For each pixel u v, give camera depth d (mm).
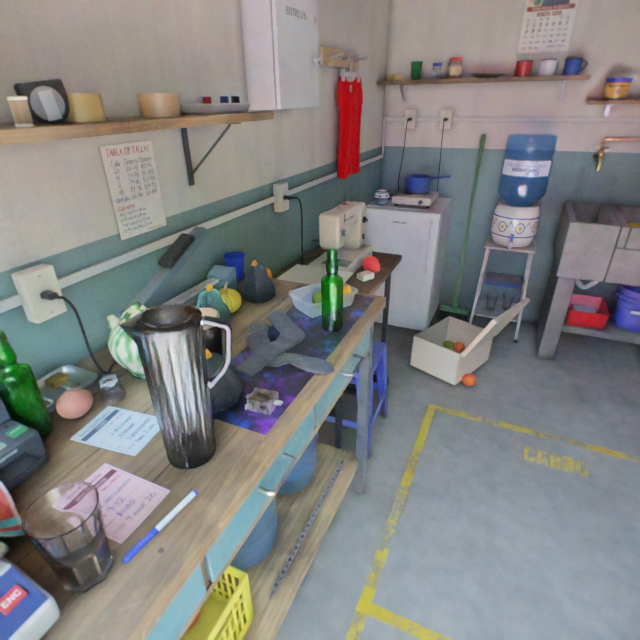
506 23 2420
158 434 831
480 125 2688
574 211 2643
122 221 1114
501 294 3088
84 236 1026
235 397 882
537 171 2393
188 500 685
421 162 2928
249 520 828
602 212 2494
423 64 2674
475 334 2651
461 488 1788
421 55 2658
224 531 744
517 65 2363
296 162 1910
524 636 1297
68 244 993
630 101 2215
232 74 1407
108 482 728
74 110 802
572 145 2536
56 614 524
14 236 881
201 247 1425
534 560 1508
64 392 862
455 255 3105
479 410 2229
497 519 1655
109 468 755
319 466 1664
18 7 812
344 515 1681
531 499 1735
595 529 1611
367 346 1396
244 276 1564
